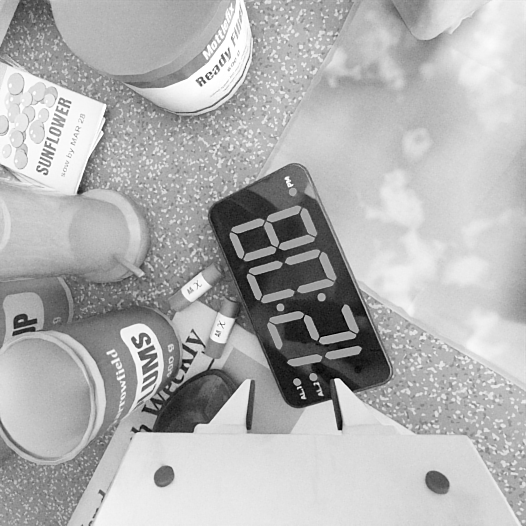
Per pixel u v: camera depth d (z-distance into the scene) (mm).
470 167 233
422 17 198
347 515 88
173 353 269
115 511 93
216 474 101
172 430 260
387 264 248
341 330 229
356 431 128
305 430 267
